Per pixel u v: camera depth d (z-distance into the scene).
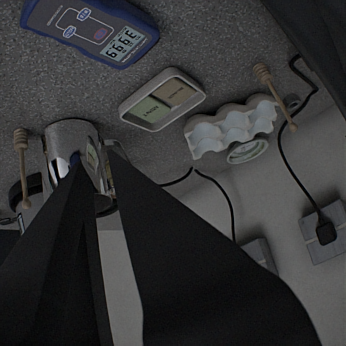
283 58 0.376
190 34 0.300
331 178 0.557
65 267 0.062
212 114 0.470
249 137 0.504
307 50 0.179
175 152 0.558
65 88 0.321
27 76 0.282
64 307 0.055
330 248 0.499
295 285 0.580
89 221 0.084
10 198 0.481
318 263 0.512
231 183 0.724
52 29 0.206
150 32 0.243
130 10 0.223
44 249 0.059
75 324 0.069
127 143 0.478
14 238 1.295
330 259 0.536
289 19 0.183
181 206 0.059
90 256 0.078
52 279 0.055
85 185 0.088
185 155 0.582
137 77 0.343
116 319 0.953
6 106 0.310
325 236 0.488
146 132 0.464
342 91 0.157
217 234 0.050
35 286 0.051
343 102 0.160
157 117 0.413
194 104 0.398
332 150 0.561
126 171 0.075
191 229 0.053
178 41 0.305
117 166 0.079
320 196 0.571
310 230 0.533
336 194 0.546
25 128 0.359
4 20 0.208
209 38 0.312
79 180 0.084
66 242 0.066
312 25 0.169
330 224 0.487
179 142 0.526
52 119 0.363
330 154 0.563
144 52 0.265
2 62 0.251
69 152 0.348
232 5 0.271
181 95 0.381
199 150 0.521
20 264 0.057
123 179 0.073
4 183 0.467
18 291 0.050
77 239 0.073
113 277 0.981
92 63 0.299
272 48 0.351
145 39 0.249
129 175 0.073
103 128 0.419
